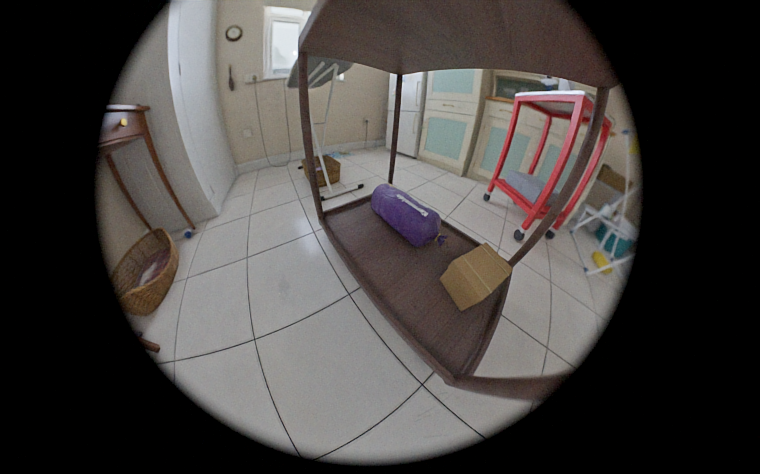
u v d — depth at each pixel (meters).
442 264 0.372
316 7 0.121
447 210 0.819
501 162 0.739
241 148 1.179
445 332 0.203
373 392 0.146
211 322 0.192
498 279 0.215
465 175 1.386
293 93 1.278
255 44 0.760
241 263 0.423
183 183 0.431
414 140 1.611
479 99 0.915
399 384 0.161
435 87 1.197
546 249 0.437
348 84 1.604
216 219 0.613
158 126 0.237
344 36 0.202
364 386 0.159
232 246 0.483
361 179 1.177
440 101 1.213
